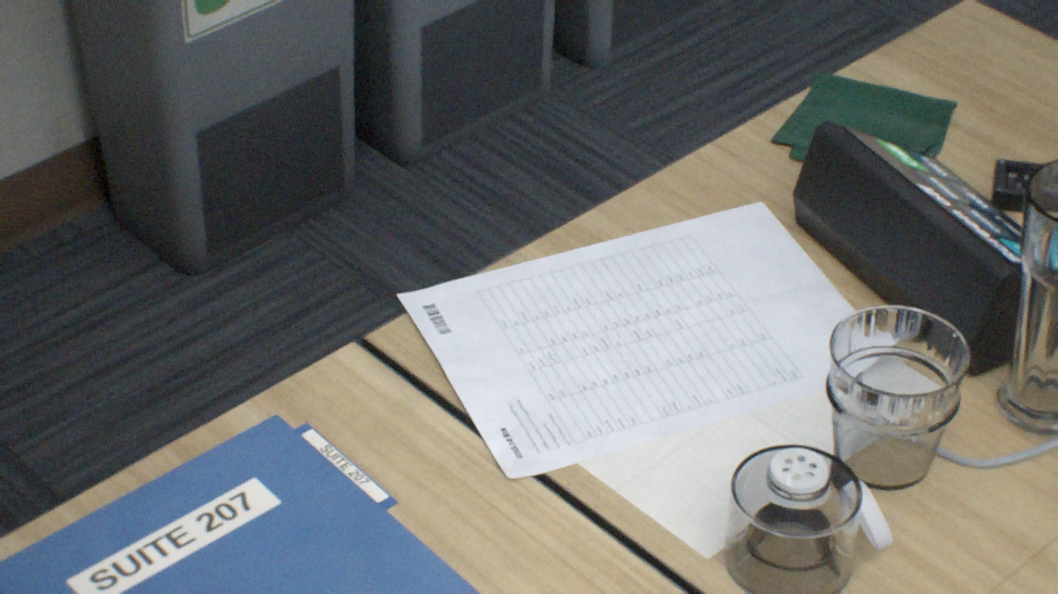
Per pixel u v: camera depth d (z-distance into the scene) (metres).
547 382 1.468
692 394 1.459
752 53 3.160
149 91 2.566
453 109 2.931
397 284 2.734
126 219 2.798
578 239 1.595
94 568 1.327
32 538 1.352
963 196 1.562
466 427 1.434
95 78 2.667
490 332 1.509
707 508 1.374
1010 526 1.363
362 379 1.471
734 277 1.559
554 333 1.509
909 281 1.495
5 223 2.774
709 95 3.073
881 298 1.542
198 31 2.526
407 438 1.425
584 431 1.429
